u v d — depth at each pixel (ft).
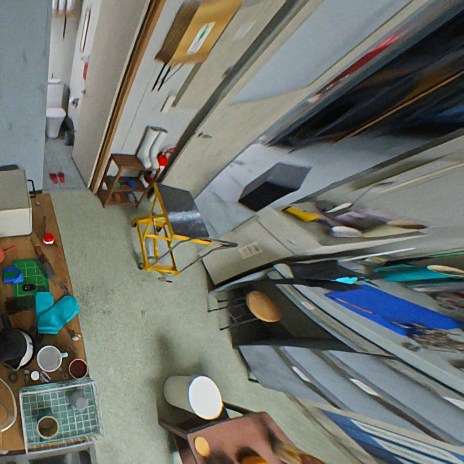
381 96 9.182
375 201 3.896
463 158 3.524
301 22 3.398
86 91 5.816
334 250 3.807
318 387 3.511
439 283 3.347
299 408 4.343
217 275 5.695
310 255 3.970
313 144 10.902
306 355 3.589
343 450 4.058
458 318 3.224
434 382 2.879
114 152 5.940
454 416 2.905
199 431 3.208
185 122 4.858
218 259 5.585
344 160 9.869
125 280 6.038
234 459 3.031
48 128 9.396
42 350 2.478
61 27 6.579
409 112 11.031
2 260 2.998
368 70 9.155
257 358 4.293
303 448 4.045
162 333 5.294
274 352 3.978
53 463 2.498
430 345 2.987
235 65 3.942
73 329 2.426
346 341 3.244
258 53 3.576
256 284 5.501
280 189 7.087
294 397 4.366
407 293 3.421
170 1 3.084
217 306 5.664
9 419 2.129
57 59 7.361
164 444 3.989
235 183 9.052
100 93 5.013
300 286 3.501
